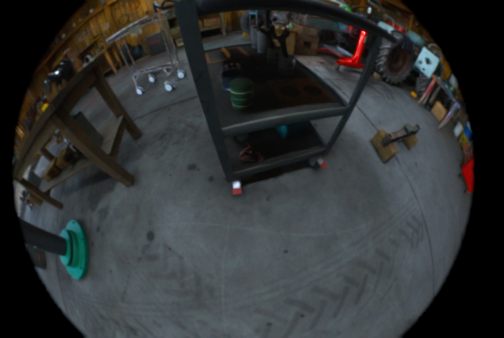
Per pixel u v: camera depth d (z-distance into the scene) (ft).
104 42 6.249
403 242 1.854
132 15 5.629
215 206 2.690
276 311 1.707
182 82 5.099
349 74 5.267
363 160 2.960
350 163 2.946
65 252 1.552
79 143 1.514
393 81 4.985
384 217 2.246
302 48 5.948
